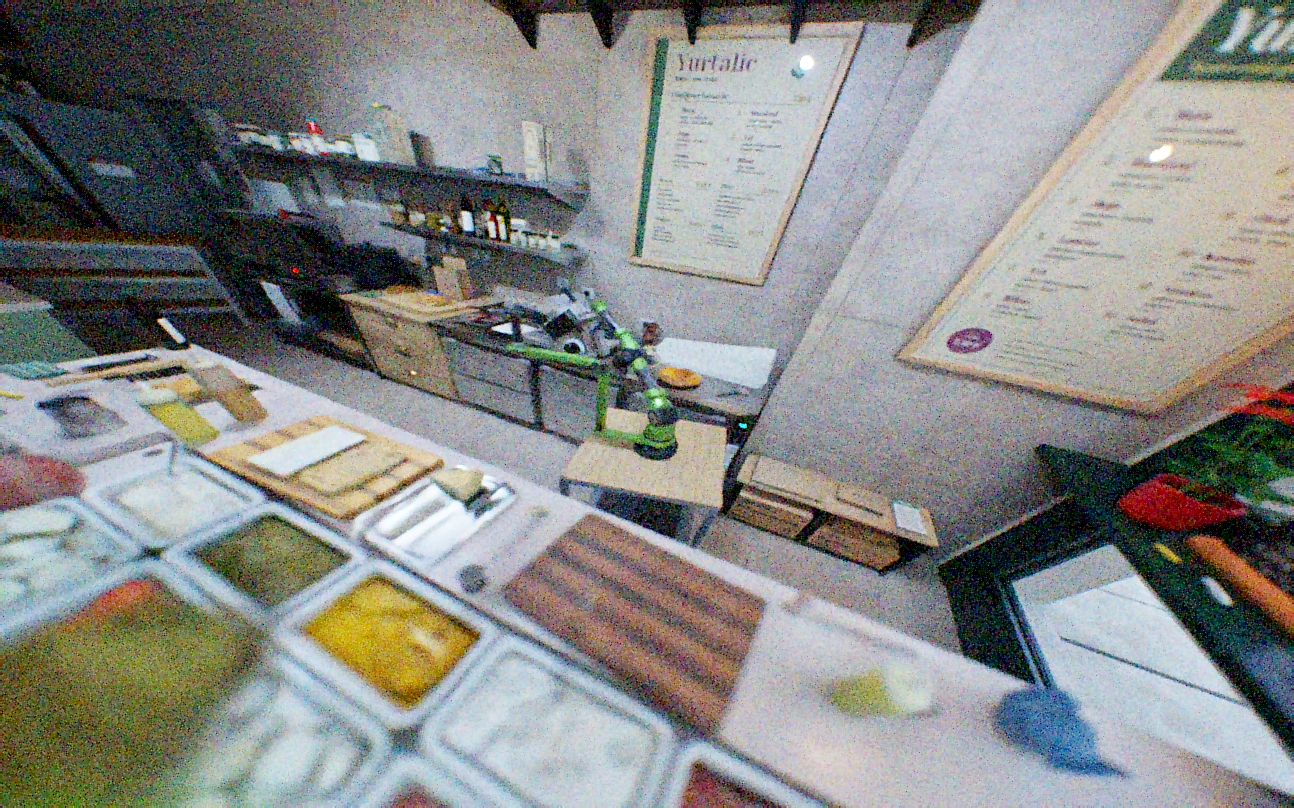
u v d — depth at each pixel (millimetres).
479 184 2066
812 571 1683
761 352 1972
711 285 1890
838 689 569
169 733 166
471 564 667
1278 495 785
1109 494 1018
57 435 888
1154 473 1097
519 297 2494
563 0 1339
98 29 2503
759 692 578
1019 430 1272
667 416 1190
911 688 468
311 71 2045
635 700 581
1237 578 758
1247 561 775
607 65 1481
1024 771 528
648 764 487
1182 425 1078
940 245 1042
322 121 2231
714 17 1273
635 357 1223
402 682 534
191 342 2958
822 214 1506
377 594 647
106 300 2988
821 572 1684
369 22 1751
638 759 485
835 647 655
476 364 2129
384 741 467
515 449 2223
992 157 896
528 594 645
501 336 1944
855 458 1628
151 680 181
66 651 186
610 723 510
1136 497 910
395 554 714
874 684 510
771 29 1216
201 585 608
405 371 2566
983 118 863
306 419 1014
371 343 2506
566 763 472
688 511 1759
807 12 1181
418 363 2412
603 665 565
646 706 576
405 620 623
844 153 1360
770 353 1958
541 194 1952
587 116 1628
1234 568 772
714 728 507
